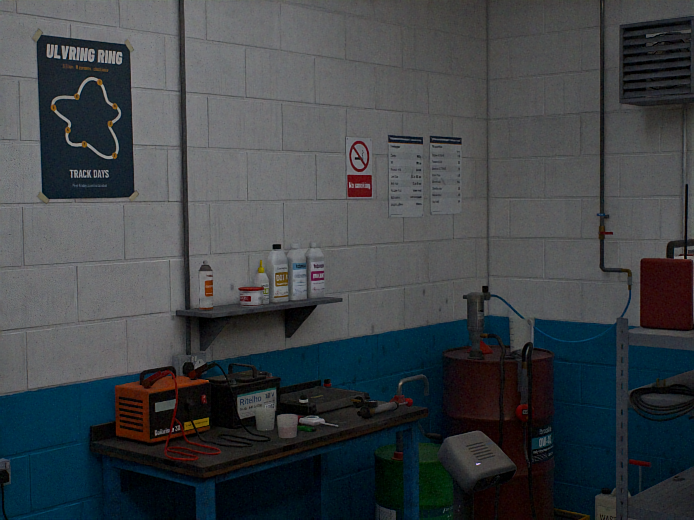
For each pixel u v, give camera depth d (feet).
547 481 17.803
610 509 18.209
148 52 13.901
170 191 14.249
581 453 19.165
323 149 16.564
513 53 19.642
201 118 14.634
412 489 15.113
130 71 13.677
